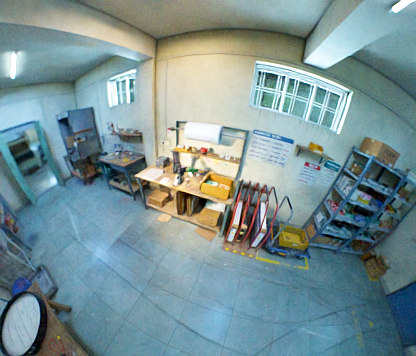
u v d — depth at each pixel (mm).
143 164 2667
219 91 1452
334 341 559
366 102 756
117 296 1038
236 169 2027
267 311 1075
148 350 647
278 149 1621
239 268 1578
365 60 462
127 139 2397
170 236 1921
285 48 862
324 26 343
